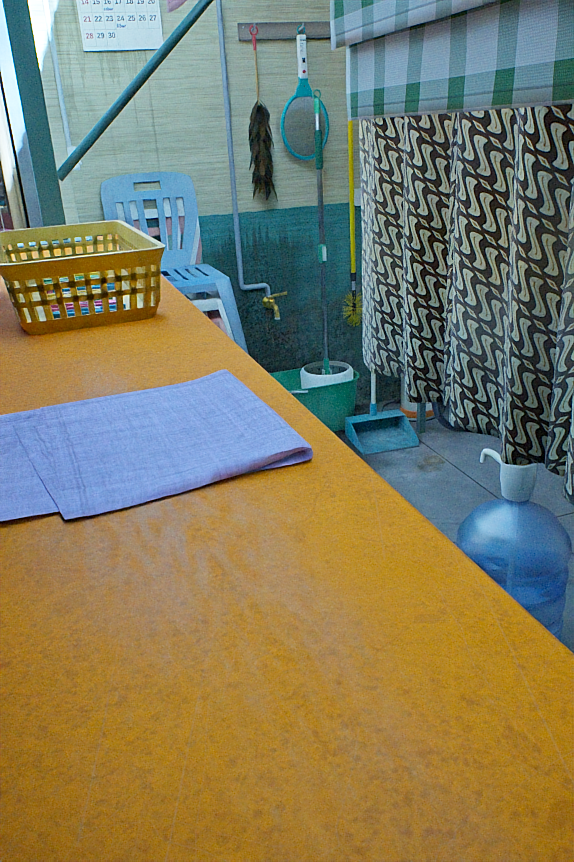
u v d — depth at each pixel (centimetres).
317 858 17.7
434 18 42.6
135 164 285.4
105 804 19.5
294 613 26.7
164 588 28.7
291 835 18.3
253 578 28.9
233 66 284.5
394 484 277.7
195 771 20.3
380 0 48.0
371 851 17.8
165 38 273.3
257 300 321.8
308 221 316.7
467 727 21.2
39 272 65.0
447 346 121.4
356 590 27.8
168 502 35.4
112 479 37.0
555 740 20.6
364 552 30.2
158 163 288.1
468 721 21.5
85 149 125.9
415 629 25.5
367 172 136.4
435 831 18.2
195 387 49.6
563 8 34.0
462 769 19.9
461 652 24.2
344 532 31.8
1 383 54.7
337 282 331.4
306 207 314.2
